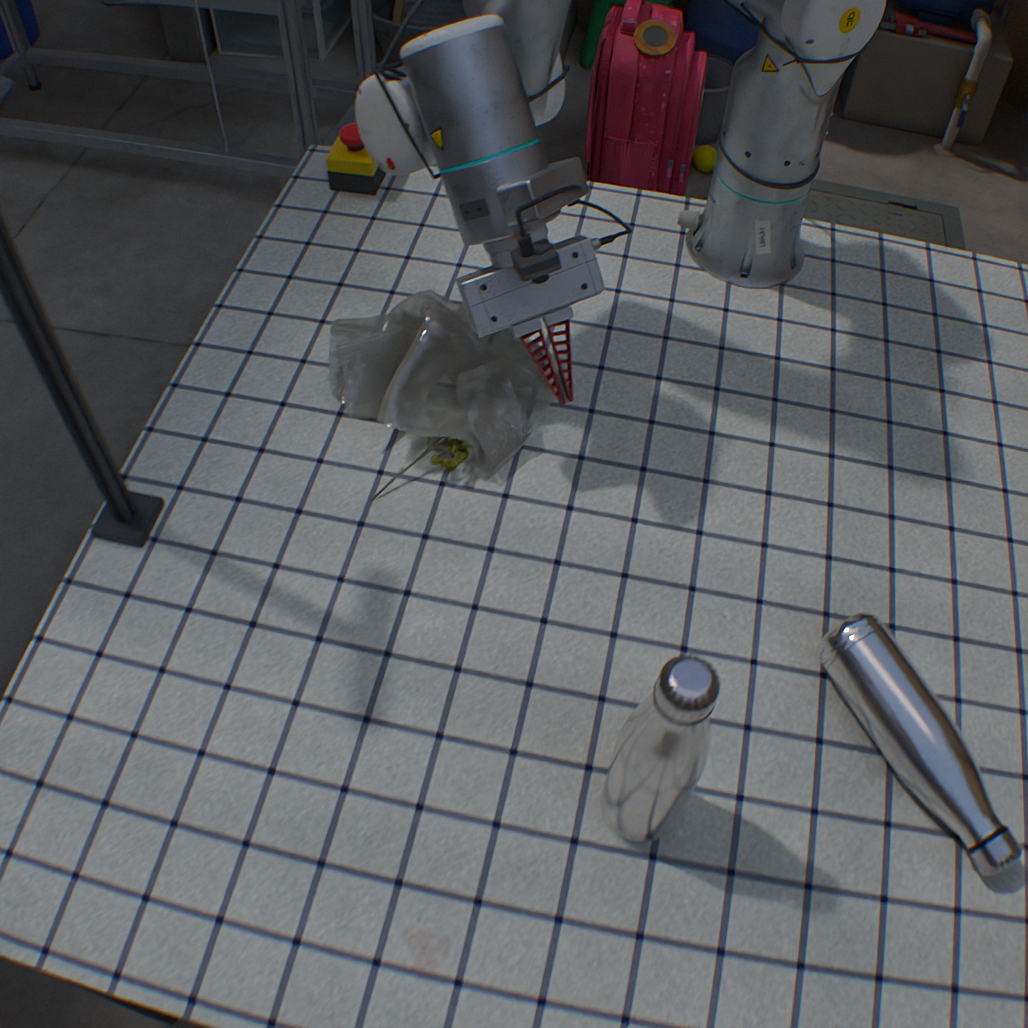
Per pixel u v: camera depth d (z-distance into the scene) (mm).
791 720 882
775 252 1191
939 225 2461
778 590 962
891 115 2694
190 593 954
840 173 2585
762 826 824
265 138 2644
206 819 823
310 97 2176
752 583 967
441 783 847
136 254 2357
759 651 923
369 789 843
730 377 1128
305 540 992
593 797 840
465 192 853
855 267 1248
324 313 1183
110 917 771
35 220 2446
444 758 860
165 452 1057
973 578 971
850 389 1120
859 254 1264
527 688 900
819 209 2480
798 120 1034
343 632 932
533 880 798
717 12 2550
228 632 930
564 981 750
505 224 855
